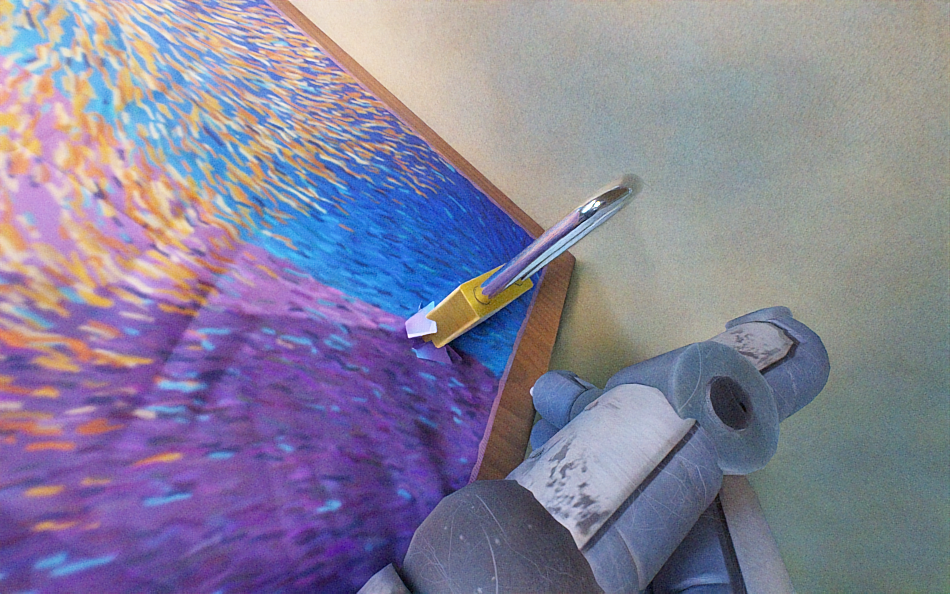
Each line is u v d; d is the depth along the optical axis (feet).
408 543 0.563
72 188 0.523
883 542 1.686
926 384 1.128
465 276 0.870
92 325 0.472
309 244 0.688
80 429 0.427
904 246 0.913
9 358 0.420
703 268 1.109
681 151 0.929
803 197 0.912
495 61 0.927
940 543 1.572
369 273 0.733
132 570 0.403
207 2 0.803
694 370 0.169
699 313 1.212
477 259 0.923
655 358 0.193
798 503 1.693
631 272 1.192
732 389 0.169
